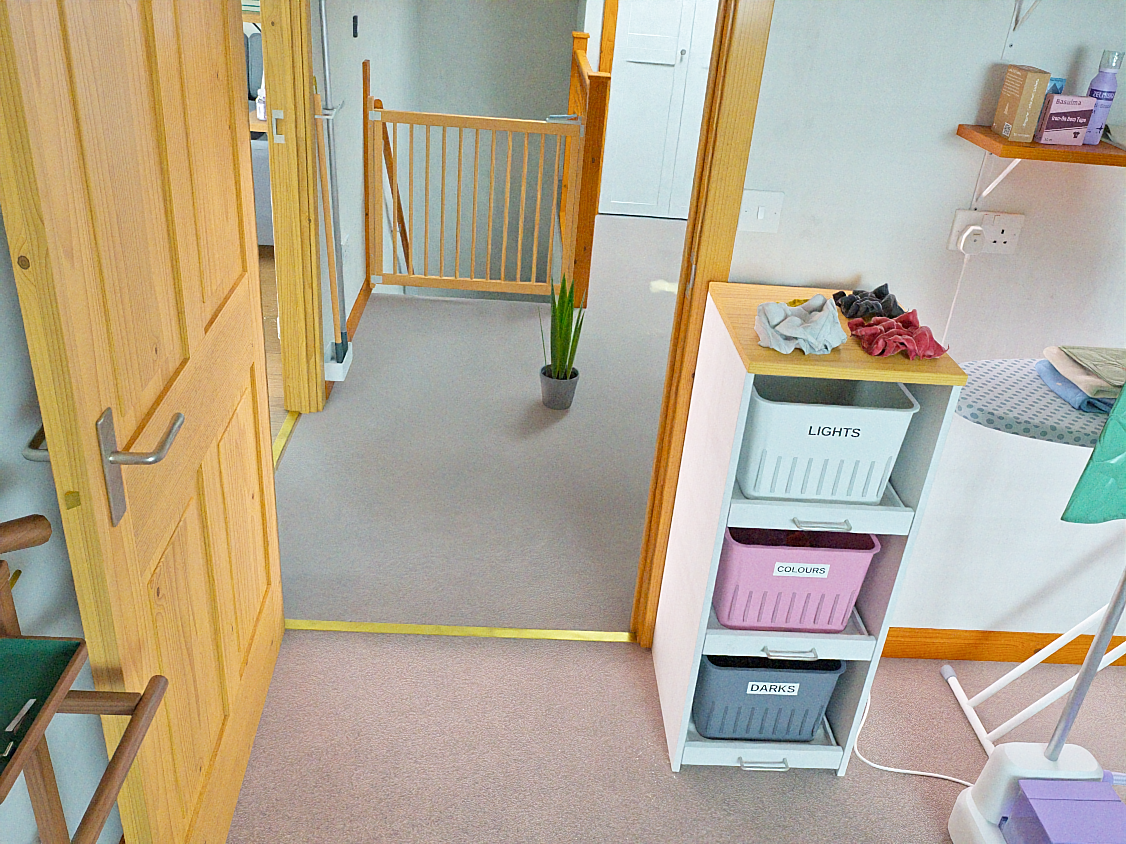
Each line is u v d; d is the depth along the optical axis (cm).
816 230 198.8
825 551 188.8
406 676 231.5
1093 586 245.4
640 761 213.9
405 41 550.9
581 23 580.7
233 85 170.8
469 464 321.6
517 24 628.9
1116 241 202.2
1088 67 185.4
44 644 107.6
